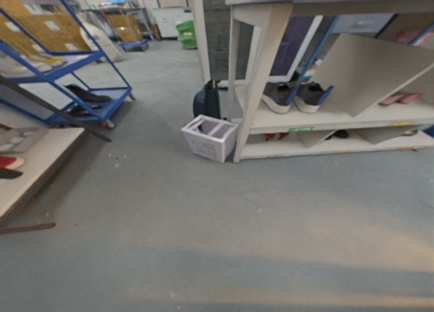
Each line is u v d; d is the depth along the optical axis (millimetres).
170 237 582
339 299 450
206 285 479
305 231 587
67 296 468
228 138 624
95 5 3475
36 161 642
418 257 520
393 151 890
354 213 633
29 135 755
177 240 574
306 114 515
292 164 835
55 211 668
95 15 3701
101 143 1003
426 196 681
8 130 797
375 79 414
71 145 736
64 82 1881
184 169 826
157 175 800
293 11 435
